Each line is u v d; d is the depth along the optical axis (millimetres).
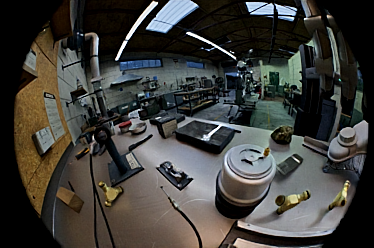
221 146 288
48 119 150
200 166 258
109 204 130
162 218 131
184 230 108
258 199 86
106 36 1552
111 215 114
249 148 121
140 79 3908
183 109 3702
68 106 510
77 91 689
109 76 2934
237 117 2818
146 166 277
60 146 232
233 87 12825
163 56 4694
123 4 825
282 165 163
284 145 248
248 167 93
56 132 219
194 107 3681
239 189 89
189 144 367
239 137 356
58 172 144
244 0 1085
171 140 411
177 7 1670
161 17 1982
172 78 5513
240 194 91
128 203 155
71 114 576
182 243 84
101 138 164
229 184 100
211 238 89
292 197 72
